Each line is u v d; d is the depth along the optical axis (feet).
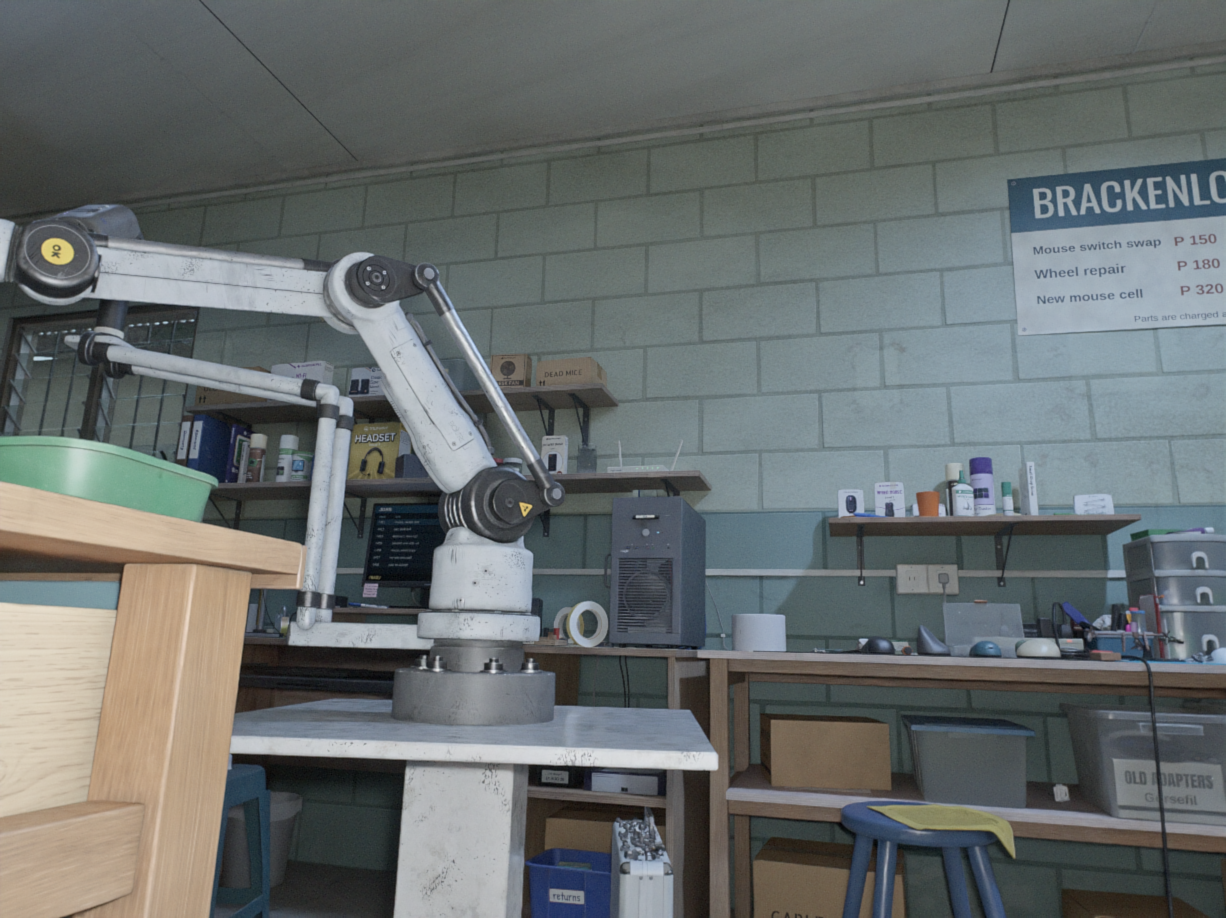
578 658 9.008
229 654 1.467
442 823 2.483
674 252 9.968
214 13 8.829
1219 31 8.669
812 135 9.846
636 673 8.950
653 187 10.238
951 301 8.975
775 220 9.722
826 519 8.801
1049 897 7.534
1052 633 7.192
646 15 8.681
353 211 11.364
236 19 8.905
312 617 2.819
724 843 6.651
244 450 10.313
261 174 11.847
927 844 4.913
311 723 2.375
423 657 2.746
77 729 1.368
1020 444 8.473
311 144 11.111
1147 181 8.720
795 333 9.348
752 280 9.629
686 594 7.445
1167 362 8.283
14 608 1.271
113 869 1.253
